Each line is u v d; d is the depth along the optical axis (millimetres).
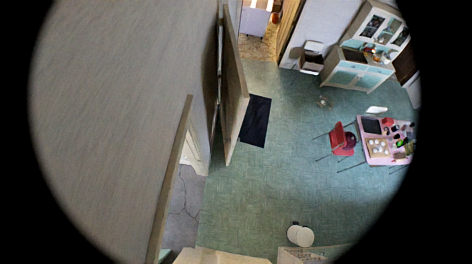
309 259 1592
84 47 218
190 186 2551
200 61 1057
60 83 187
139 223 444
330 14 2681
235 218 2340
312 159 2820
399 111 3384
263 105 3348
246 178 2641
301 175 2680
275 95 3484
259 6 4216
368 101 3494
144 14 361
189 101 813
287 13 3542
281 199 2488
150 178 505
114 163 319
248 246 2150
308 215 2365
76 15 193
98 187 273
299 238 1912
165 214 623
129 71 340
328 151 2897
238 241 2182
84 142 238
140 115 408
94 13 224
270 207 2427
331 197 2496
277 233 2240
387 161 2065
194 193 2501
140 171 435
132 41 334
